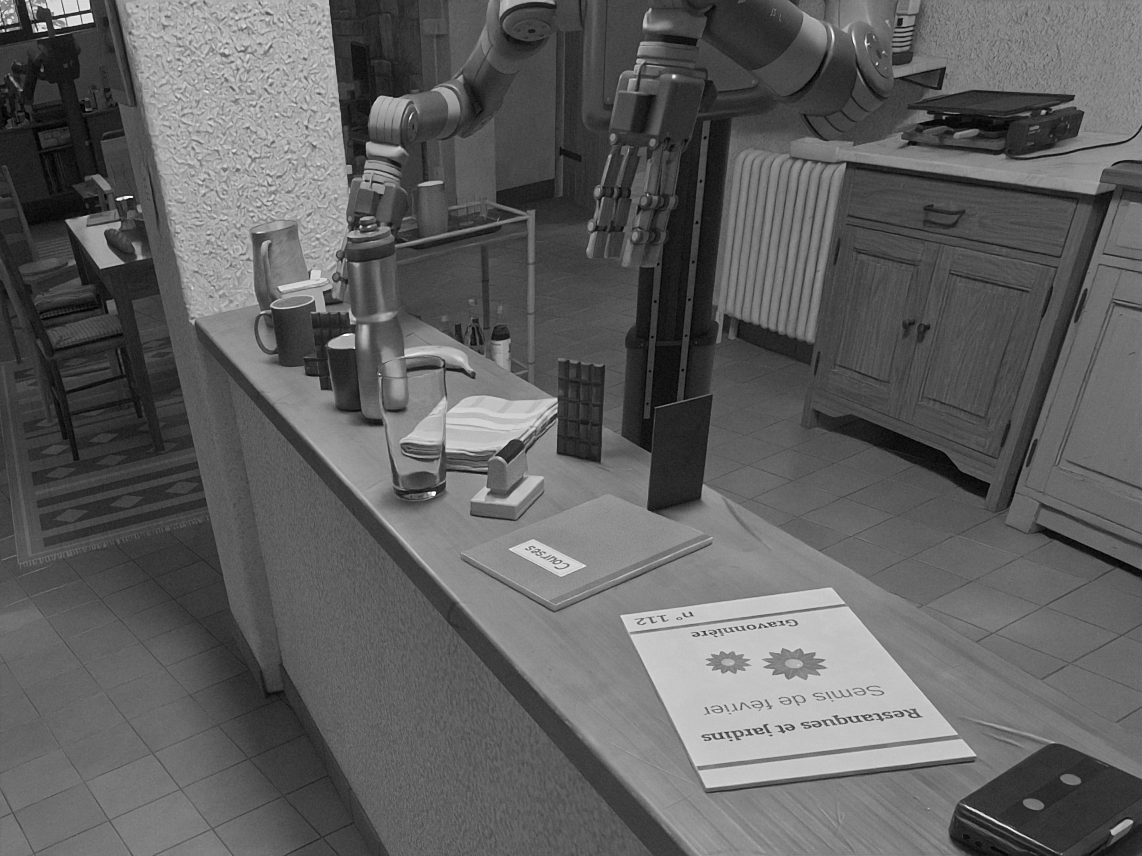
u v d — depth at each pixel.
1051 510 2.832
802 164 3.779
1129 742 0.777
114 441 4.644
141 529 3.834
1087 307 2.557
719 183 1.676
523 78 6.854
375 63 7.450
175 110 1.943
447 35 6.274
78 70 8.714
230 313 2.162
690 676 0.914
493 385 1.588
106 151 6.605
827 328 3.442
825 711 0.849
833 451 3.511
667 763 0.835
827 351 3.473
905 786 0.775
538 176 7.262
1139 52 2.695
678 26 1.035
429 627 1.374
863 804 0.766
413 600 1.408
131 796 2.567
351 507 1.386
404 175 7.151
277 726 2.712
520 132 7.052
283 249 1.918
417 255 3.388
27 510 4.146
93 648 3.185
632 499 1.214
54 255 8.410
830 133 1.224
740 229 4.163
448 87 1.722
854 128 3.625
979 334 2.906
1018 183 2.637
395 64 7.145
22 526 4.023
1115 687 2.352
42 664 3.153
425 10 6.450
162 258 2.269
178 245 2.086
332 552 1.794
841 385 3.459
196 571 3.500
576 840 1.094
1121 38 2.726
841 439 3.576
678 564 1.081
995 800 0.706
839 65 1.137
